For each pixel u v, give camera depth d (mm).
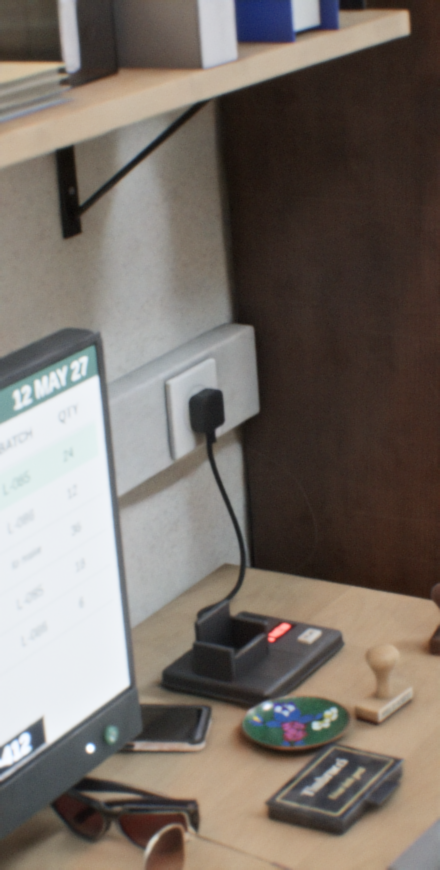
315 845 1521
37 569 1401
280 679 1760
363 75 1860
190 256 1975
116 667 1507
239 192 1985
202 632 1774
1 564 1363
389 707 1711
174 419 1899
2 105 1270
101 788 1570
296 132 1923
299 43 1522
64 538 1425
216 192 2002
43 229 1756
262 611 1954
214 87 1422
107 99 1318
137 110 1341
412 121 1848
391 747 1665
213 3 1415
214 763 1662
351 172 1904
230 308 2055
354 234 1927
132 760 1677
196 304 1997
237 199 1989
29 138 1240
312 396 2021
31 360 1372
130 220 1874
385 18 1642
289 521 2092
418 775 1615
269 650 1809
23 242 1733
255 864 1500
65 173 1762
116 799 1553
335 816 1530
